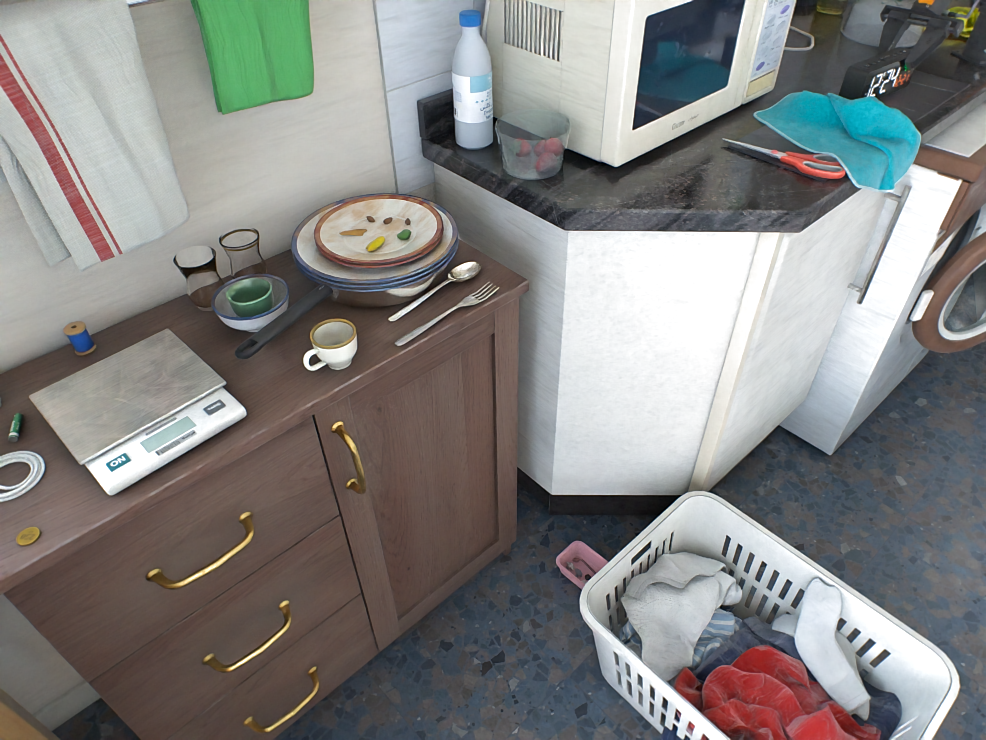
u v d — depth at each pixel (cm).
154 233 92.2
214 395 89.6
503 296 108.3
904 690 127.4
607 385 136.3
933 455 186.8
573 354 130.9
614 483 156.9
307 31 94.2
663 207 107.5
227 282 103.1
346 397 97.0
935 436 191.7
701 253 115.4
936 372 210.6
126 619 89.3
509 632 151.6
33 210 82.1
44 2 74.8
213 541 93.1
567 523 172.3
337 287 101.6
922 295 156.1
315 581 113.8
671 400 138.8
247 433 87.4
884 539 167.7
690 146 123.0
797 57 155.3
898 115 119.8
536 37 115.4
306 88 97.8
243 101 93.6
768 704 122.6
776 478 181.7
